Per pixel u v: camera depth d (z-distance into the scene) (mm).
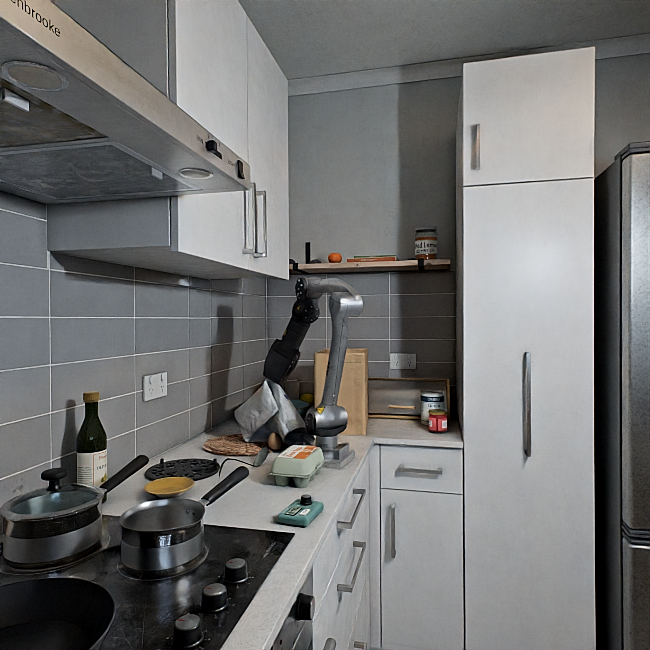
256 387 2276
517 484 1597
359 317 2310
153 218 1002
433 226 2071
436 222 2230
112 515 1015
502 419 1605
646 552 1370
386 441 1674
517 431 1595
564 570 1567
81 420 1158
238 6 1299
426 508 1665
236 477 986
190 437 1667
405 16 1854
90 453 1070
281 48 2065
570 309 1555
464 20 1883
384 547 1699
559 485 1568
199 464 1365
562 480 1565
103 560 825
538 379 1579
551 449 1572
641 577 1374
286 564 816
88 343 1181
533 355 1581
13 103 542
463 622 1641
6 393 958
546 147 1566
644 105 2034
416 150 2248
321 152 2351
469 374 1628
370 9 1811
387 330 2278
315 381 1743
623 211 1412
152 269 1449
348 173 2322
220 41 1190
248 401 1579
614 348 1483
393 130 2271
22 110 587
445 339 2220
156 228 1001
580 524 1555
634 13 1854
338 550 1174
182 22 1012
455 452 1641
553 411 1569
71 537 821
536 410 1581
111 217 1025
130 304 1343
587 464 1548
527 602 1594
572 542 1561
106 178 866
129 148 715
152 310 1447
